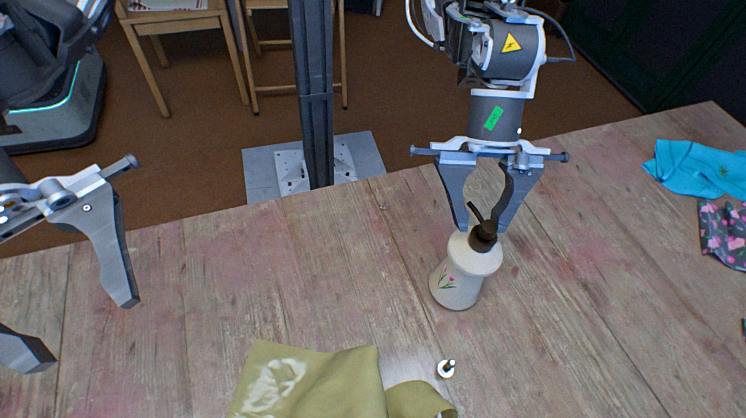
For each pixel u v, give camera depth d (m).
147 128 1.682
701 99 1.696
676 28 1.729
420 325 0.527
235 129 1.721
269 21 2.248
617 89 2.127
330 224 0.611
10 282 0.517
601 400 0.489
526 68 0.381
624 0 1.928
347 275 0.562
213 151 1.636
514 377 0.497
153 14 1.411
